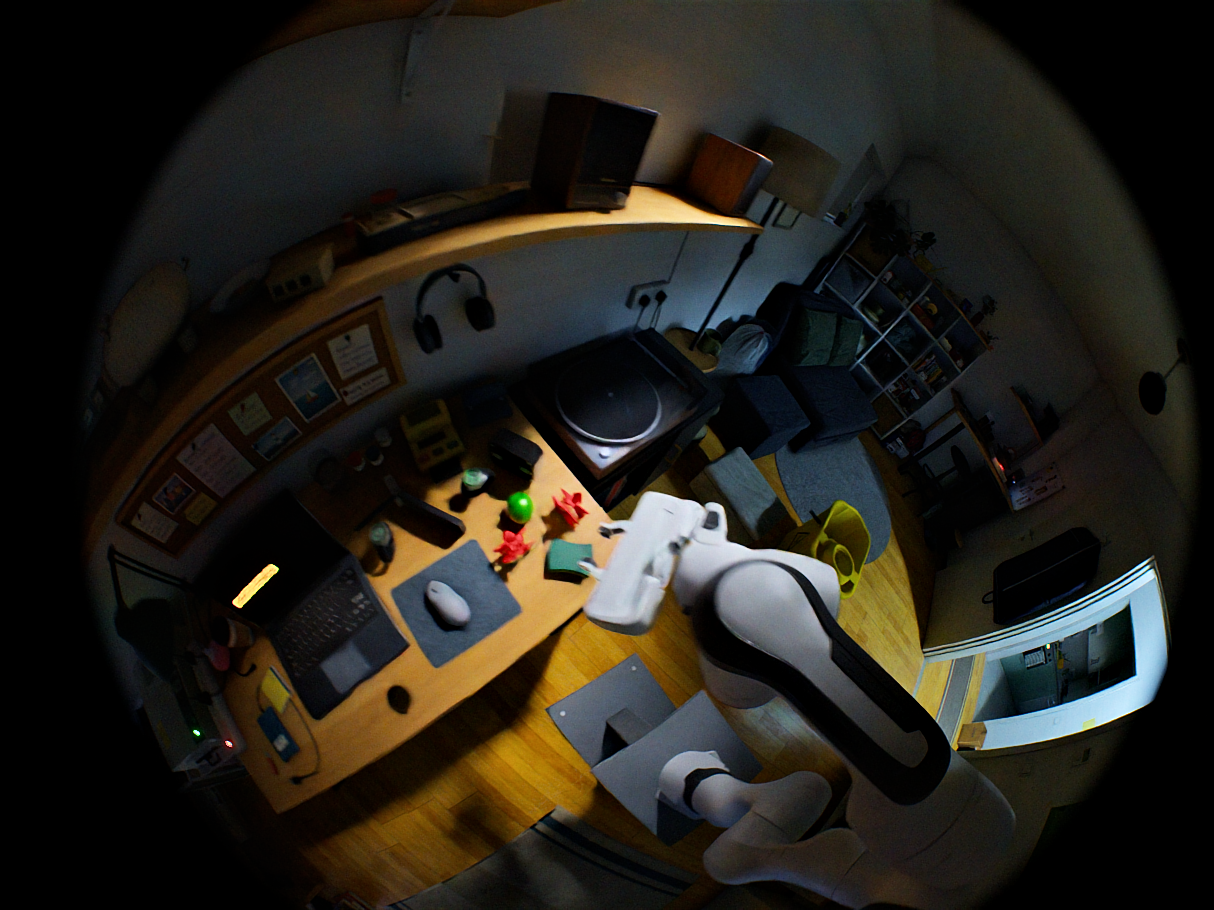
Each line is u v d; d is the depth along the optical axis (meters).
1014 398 1.593
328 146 0.145
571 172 0.334
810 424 1.922
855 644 0.169
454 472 0.645
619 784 0.506
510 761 0.859
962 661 1.701
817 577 0.288
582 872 0.607
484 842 0.596
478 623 0.527
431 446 0.635
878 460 2.505
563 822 0.754
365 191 0.250
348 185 0.220
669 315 1.302
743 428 1.794
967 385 1.972
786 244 1.462
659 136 0.498
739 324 2.073
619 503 1.465
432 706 0.417
